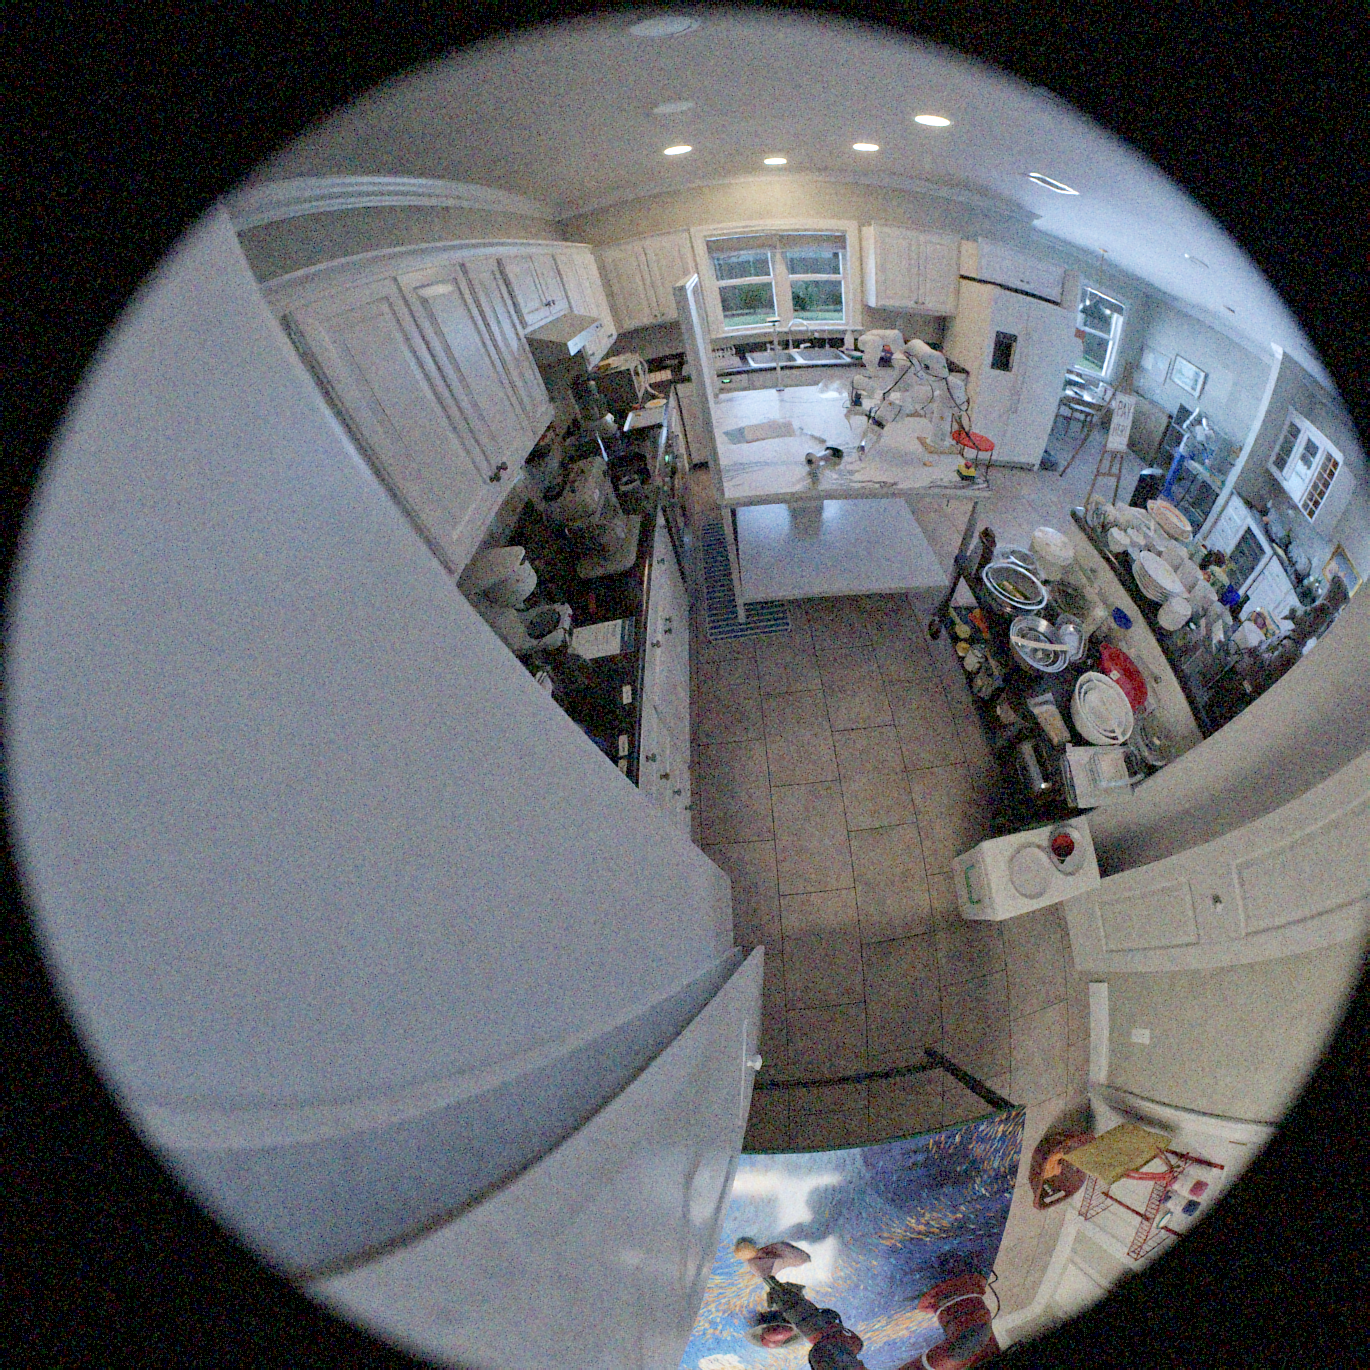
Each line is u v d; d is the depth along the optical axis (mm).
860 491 1558
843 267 2067
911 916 1484
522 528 1643
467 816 235
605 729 1109
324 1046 88
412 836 185
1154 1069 498
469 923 214
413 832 186
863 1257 356
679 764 1638
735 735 2049
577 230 1697
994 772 1700
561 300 1275
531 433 1147
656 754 1303
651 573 1421
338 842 136
